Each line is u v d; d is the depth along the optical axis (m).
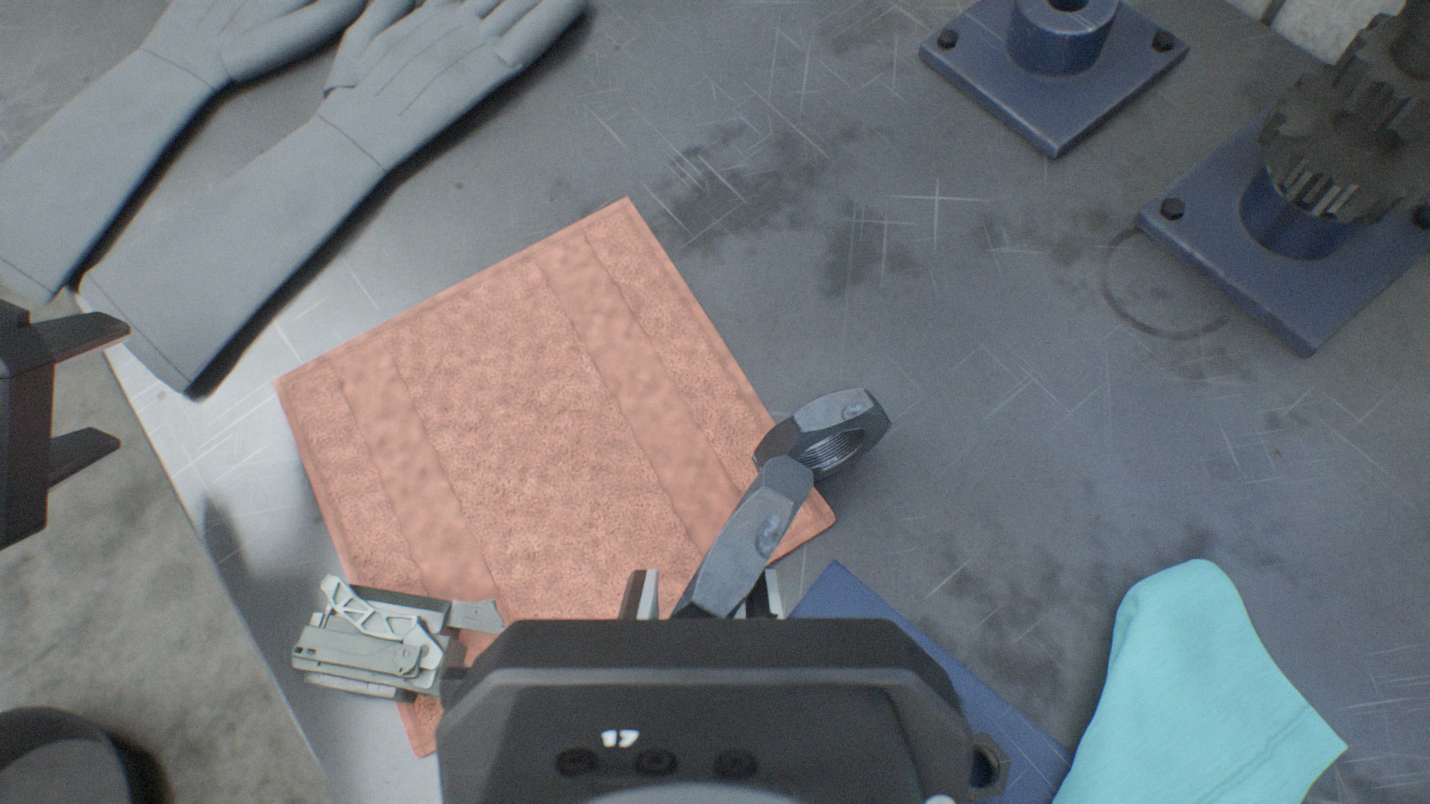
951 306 0.520
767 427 0.498
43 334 0.417
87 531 1.512
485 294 0.555
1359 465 0.456
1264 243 0.496
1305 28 0.570
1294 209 0.467
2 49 0.706
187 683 1.384
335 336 0.559
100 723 1.374
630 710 0.185
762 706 0.186
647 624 0.213
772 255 0.547
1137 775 0.390
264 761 1.322
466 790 0.203
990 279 0.524
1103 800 0.389
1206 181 0.521
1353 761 0.403
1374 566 0.436
